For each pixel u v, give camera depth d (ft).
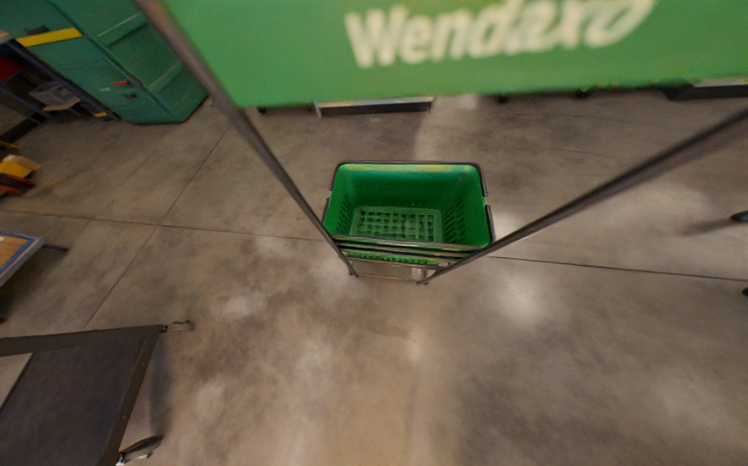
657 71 0.300
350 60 0.347
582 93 4.751
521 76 0.332
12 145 8.025
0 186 5.994
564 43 0.286
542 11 0.261
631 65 0.298
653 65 0.295
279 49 0.347
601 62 0.300
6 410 2.677
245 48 0.353
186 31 0.342
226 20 0.319
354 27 0.304
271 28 0.320
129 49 5.476
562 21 0.267
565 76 0.323
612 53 0.289
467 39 0.298
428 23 0.288
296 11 0.296
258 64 0.375
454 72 0.341
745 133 0.352
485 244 1.372
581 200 0.616
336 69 0.364
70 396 2.644
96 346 2.927
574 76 0.321
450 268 1.737
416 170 1.877
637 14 0.251
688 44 0.269
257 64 0.376
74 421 2.493
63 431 2.458
